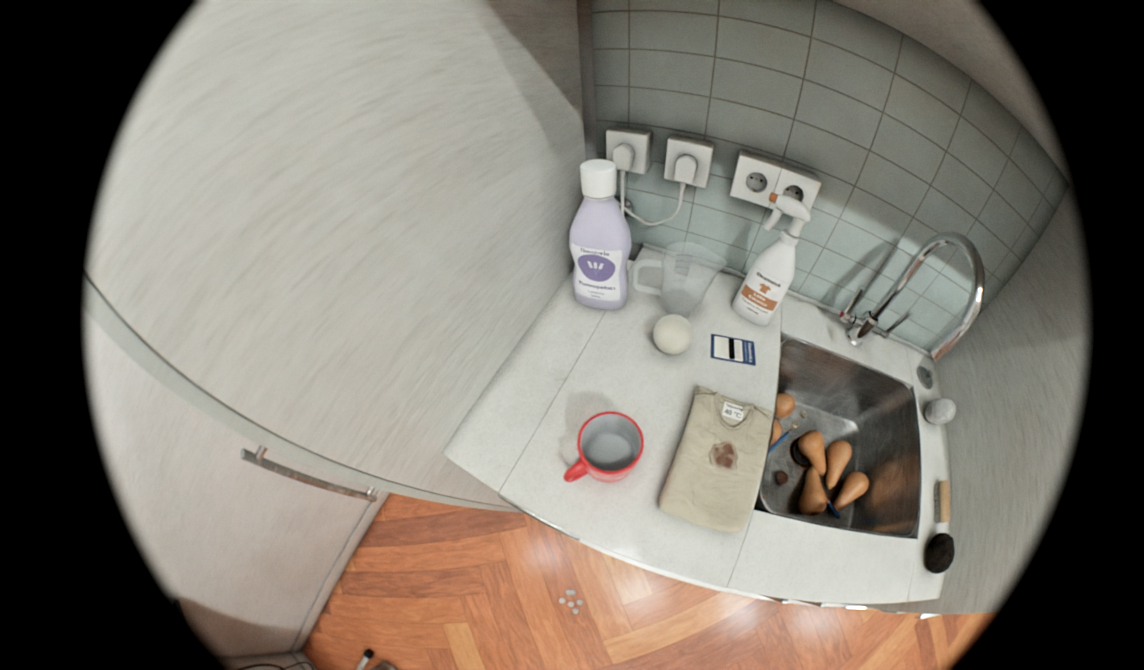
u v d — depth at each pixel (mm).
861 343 471
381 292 242
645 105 439
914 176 253
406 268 262
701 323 542
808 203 388
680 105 411
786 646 512
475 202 320
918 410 352
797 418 595
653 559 297
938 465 263
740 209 508
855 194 352
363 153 171
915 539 197
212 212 74
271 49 57
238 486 367
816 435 503
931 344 406
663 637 669
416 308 292
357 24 100
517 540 975
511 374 492
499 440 417
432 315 319
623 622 732
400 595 743
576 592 829
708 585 797
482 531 994
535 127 359
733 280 614
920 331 413
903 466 328
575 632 709
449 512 1039
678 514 318
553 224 510
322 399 198
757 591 241
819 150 342
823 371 517
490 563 902
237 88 52
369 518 939
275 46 58
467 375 419
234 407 110
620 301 555
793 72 272
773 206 430
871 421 496
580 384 475
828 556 245
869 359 451
